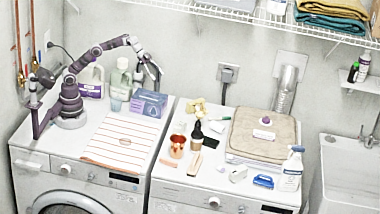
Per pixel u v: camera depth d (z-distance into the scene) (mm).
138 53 2220
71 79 2296
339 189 2852
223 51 2691
